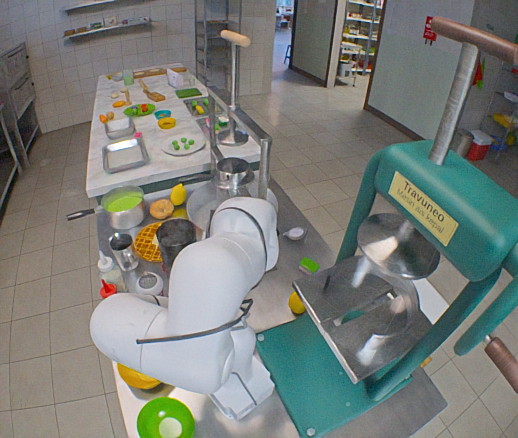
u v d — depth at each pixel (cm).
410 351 47.1
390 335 43.3
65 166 277.5
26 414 106.5
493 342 28.9
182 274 27.3
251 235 38.8
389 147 35.0
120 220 99.6
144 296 39.5
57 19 261.7
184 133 147.4
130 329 28.5
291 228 105.2
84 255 192.0
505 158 363.3
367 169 48.3
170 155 130.5
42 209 225.6
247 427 58.2
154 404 56.7
